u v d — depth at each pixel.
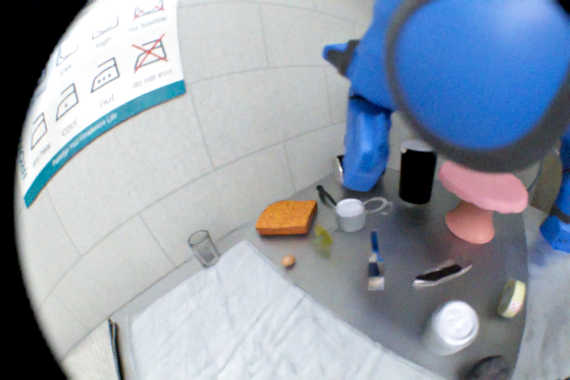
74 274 0.129
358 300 0.255
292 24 0.366
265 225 0.395
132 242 0.264
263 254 0.361
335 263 0.321
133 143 0.227
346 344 0.198
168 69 0.222
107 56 0.100
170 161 0.299
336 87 0.565
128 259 0.258
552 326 0.150
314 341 0.206
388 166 1.025
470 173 0.287
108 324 0.158
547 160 0.737
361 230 0.384
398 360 0.167
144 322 0.208
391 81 0.073
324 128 0.588
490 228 0.288
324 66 0.499
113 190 0.214
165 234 0.325
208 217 0.400
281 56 0.392
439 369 0.142
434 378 0.133
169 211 0.324
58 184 0.092
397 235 0.355
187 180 0.339
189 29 0.210
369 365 0.169
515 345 0.115
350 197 0.496
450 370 0.135
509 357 0.106
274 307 0.256
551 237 0.345
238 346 0.201
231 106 0.359
